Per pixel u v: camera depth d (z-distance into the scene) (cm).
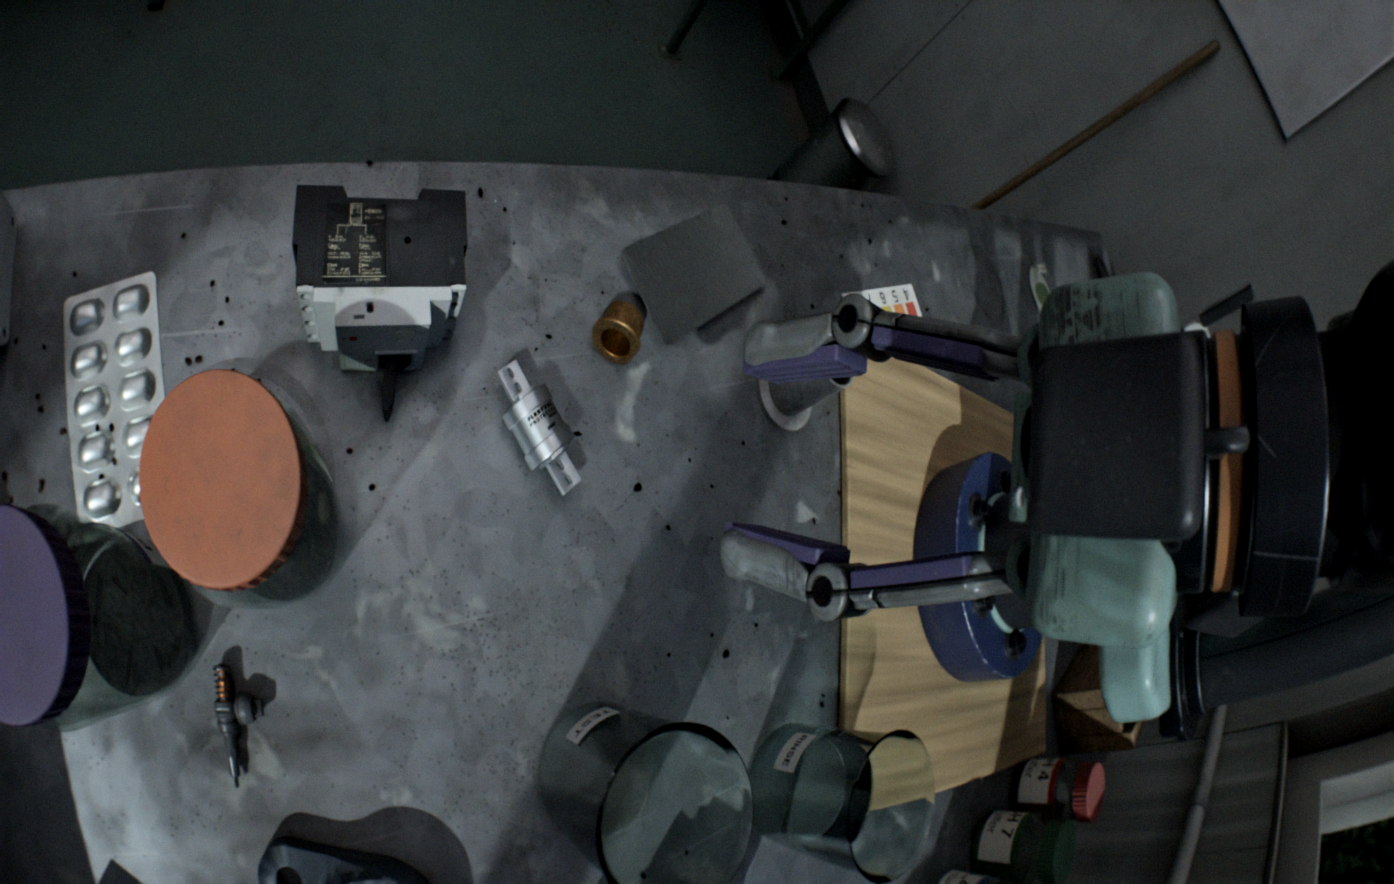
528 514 29.3
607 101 165.9
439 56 139.4
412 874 18.7
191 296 22.4
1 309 14.3
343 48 124.0
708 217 42.6
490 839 22.1
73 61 78.1
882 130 171.4
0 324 14.2
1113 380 6.1
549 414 29.1
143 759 14.2
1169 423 5.4
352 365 25.9
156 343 20.6
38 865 8.0
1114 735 41.8
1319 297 76.3
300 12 119.6
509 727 24.8
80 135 77.4
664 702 29.5
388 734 21.6
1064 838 31.2
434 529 26.4
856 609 12.5
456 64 141.5
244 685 18.6
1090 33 122.1
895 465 44.5
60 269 17.8
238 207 25.2
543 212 36.1
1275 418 5.0
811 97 214.9
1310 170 75.9
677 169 171.6
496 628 26.3
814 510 39.8
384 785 20.5
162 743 15.1
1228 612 9.7
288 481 13.5
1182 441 5.2
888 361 48.3
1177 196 107.3
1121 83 116.8
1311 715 31.1
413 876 18.6
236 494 12.5
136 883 11.4
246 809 16.4
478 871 21.1
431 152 129.7
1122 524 5.7
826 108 208.9
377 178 30.5
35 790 9.6
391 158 123.3
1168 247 110.6
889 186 187.5
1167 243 110.7
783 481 39.2
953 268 62.7
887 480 43.5
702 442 36.8
